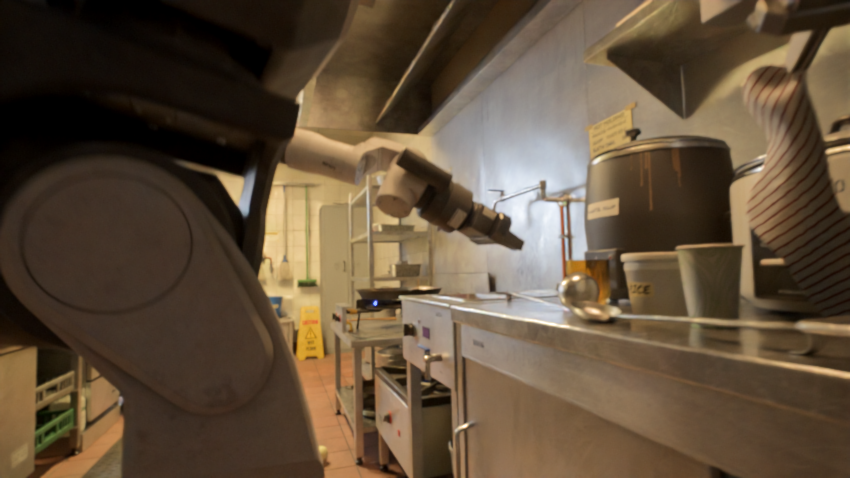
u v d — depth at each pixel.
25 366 1.796
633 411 0.544
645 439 0.534
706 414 0.451
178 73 0.240
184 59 0.243
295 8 0.249
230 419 0.231
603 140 1.603
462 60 2.826
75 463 2.280
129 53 0.229
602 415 0.597
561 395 0.685
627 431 0.561
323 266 5.250
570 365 0.661
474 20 2.532
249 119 0.257
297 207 5.632
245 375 0.228
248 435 0.235
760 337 0.497
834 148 0.603
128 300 0.204
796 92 0.523
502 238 0.772
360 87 3.215
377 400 2.107
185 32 0.249
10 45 0.205
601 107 1.617
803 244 0.523
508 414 0.853
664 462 0.508
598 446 0.612
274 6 0.244
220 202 0.267
